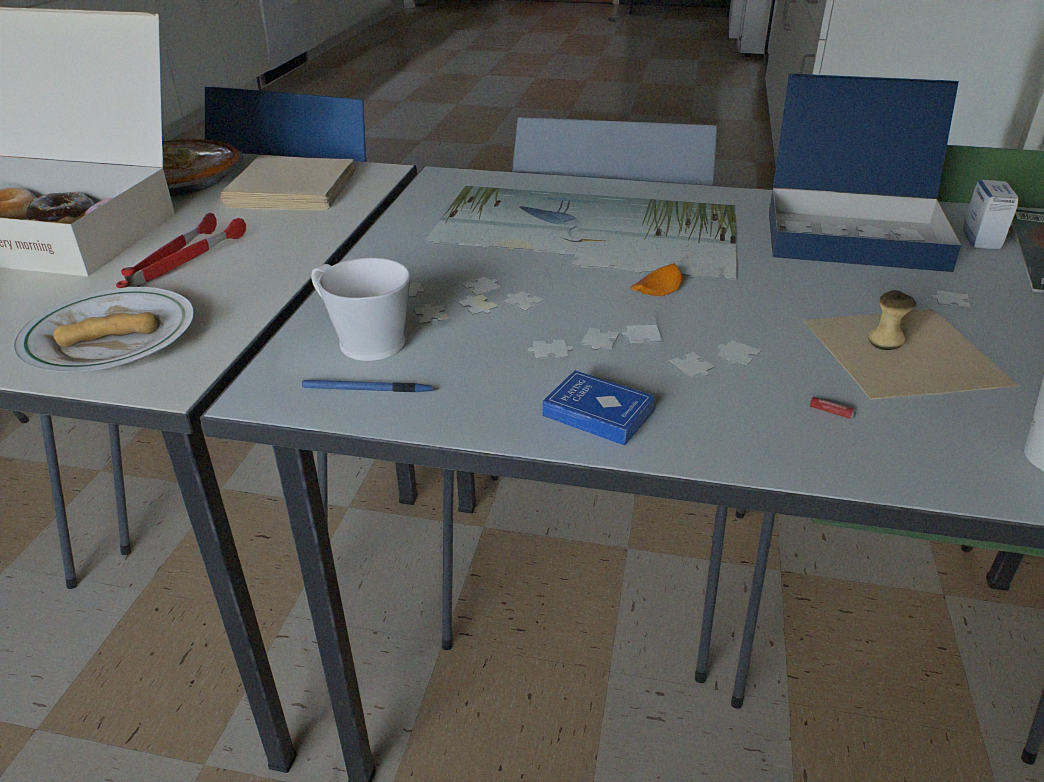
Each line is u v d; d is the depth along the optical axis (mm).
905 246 1074
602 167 1434
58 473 1534
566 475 769
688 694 1407
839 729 1352
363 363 906
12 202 1218
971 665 1452
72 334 919
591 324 974
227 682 1433
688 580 1618
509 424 813
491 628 1525
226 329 969
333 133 1559
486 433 801
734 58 5147
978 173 1294
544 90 4564
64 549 1578
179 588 1609
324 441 810
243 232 1183
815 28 2491
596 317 987
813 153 1205
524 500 1812
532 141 1435
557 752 1321
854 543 1698
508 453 776
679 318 984
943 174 1305
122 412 847
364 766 1240
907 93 1164
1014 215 1212
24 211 1227
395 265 923
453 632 1518
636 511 1781
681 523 1749
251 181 1304
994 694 1404
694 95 4463
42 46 1207
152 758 1317
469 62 5104
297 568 1650
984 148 1281
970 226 1156
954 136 2452
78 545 1707
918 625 1525
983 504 714
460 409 834
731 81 4696
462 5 6685
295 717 1376
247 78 4312
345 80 4766
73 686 1428
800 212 1237
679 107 4278
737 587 1603
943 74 2366
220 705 1395
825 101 1187
